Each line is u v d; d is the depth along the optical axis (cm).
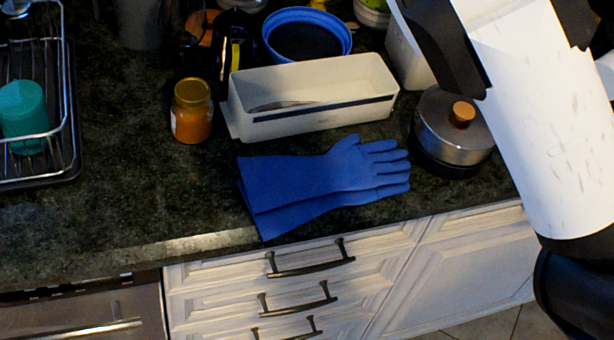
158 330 116.1
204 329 122.4
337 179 98.5
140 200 92.7
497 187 106.6
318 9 123.2
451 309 163.8
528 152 38.4
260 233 91.5
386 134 109.2
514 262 149.6
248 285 111.6
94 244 86.6
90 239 87.0
